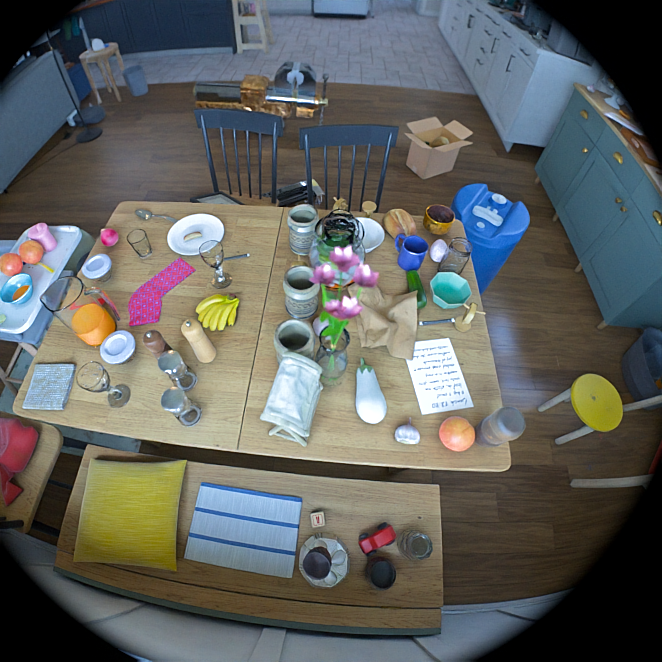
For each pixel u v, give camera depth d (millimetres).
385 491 1015
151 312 1027
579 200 2004
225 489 1013
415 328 990
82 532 866
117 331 920
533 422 1564
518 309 1927
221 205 1303
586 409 1307
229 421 852
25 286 1064
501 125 2814
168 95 3486
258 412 865
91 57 2978
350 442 823
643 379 1507
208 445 819
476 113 3241
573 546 1244
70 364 920
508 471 1445
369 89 3486
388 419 853
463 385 899
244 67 3865
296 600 863
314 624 822
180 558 910
